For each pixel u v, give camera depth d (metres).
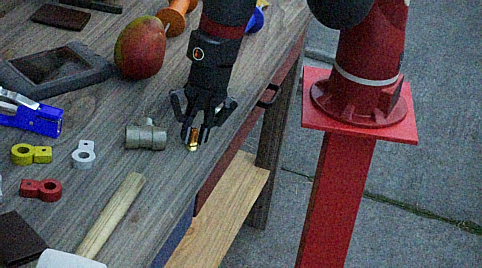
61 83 1.973
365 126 2.034
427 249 3.142
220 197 2.841
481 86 4.090
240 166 2.982
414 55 4.236
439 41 4.381
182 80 2.107
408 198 3.358
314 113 2.058
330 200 2.208
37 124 1.854
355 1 1.759
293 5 2.486
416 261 3.084
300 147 3.523
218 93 1.852
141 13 2.334
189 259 2.600
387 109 2.048
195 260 2.600
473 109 3.922
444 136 3.723
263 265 2.967
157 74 2.113
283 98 2.847
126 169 1.816
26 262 1.571
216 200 2.827
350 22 1.789
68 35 2.198
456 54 4.299
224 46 1.772
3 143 1.829
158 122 1.960
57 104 1.962
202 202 2.084
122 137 1.899
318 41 4.218
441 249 3.152
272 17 2.414
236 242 3.038
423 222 3.257
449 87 4.044
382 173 3.460
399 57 2.018
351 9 1.766
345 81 2.040
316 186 2.221
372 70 2.006
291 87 2.821
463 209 3.350
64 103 1.969
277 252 3.026
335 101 2.071
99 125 1.922
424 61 4.203
